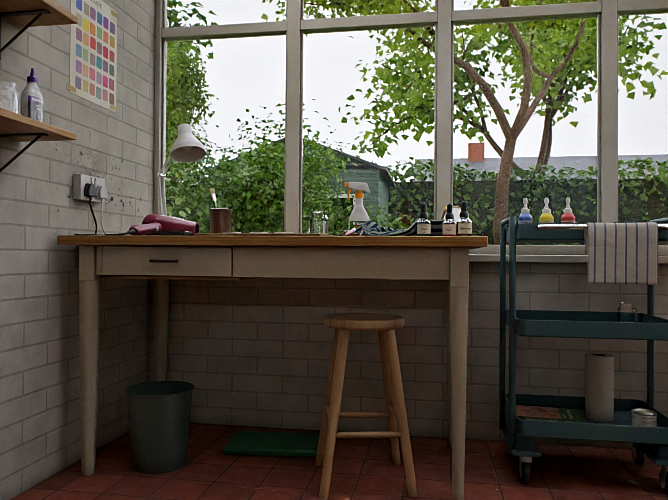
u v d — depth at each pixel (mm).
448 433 2261
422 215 1800
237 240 1808
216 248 1873
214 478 1929
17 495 1780
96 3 2178
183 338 2574
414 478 1803
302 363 2483
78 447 2086
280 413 2496
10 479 1750
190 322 2570
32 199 1839
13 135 1665
